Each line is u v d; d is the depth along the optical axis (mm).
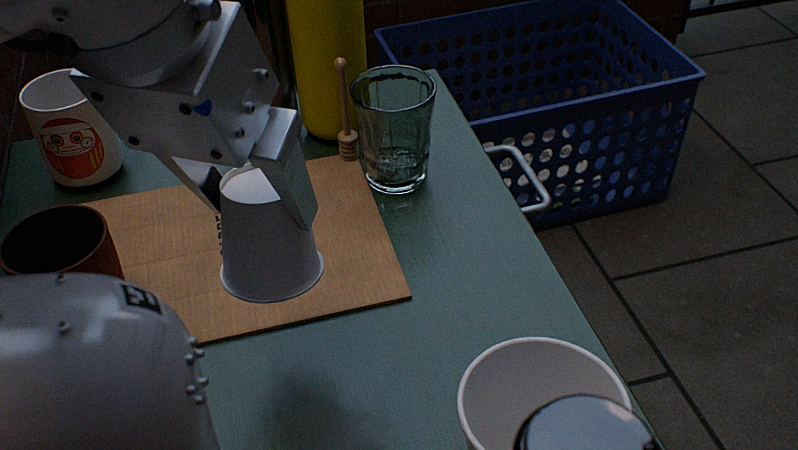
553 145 1422
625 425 244
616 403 250
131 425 250
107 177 771
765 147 1740
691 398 1256
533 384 454
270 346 617
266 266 510
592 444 239
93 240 645
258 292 520
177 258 691
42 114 708
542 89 1810
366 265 674
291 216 502
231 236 507
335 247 693
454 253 687
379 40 1562
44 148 739
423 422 559
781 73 1964
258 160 421
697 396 1258
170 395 260
